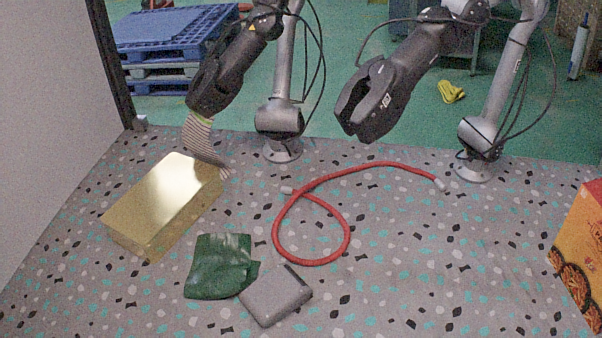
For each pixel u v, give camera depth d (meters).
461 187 0.963
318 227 0.901
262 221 0.924
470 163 0.965
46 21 0.850
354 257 0.832
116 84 1.141
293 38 1.052
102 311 0.749
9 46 0.750
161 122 2.990
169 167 0.985
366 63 0.655
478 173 0.967
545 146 2.497
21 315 0.730
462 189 0.958
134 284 0.803
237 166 1.078
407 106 2.936
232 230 0.908
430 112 2.863
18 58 0.784
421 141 2.612
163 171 0.975
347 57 3.603
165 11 3.733
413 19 0.669
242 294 0.743
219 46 3.393
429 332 0.686
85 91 1.049
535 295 0.712
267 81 3.345
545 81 3.176
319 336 0.701
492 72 3.304
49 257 0.860
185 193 0.910
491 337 0.660
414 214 0.909
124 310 0.753
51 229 0.932
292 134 1.033
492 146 0.863
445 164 1.032
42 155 0.910
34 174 0.887
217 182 0.975
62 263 0.846
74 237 0.909
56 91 0.933
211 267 0.815
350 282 0.786
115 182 1.060
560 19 3.853
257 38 0.848
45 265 0.841
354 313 0.732
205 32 3.139
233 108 3.058
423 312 0.719
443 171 1.012
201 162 0.991
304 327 0.717
